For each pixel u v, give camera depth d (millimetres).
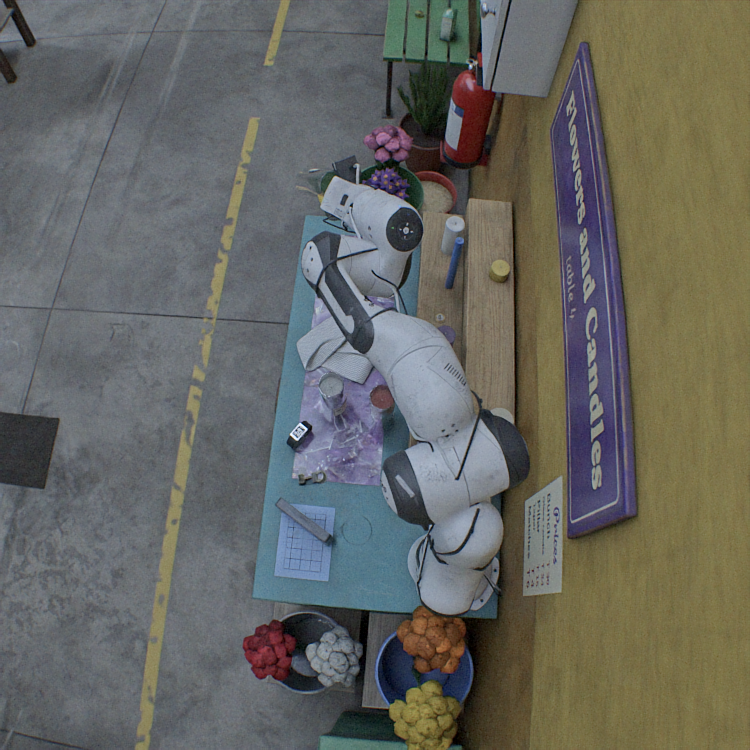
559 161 1133
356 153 2872
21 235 2727
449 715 1257
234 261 2659
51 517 2262
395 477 839
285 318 2560
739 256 521
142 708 2020
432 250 1688
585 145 967
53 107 3026
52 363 2491
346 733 1522
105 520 2261
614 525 783
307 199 2775
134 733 1988
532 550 1183
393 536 1485
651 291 724
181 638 2112
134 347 2516
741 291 516
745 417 498
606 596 778
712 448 551
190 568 2202
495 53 1216
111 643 2100
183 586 2179
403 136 1812
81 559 2207
